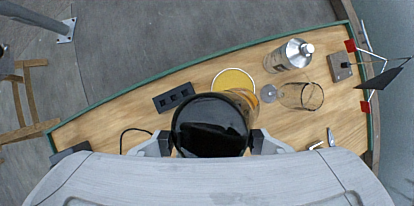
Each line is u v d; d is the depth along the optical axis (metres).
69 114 1.238
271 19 1.251
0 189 1.243
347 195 0.055
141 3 1.179
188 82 0.427
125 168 0.074
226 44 1.257
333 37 0.453
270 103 0.464
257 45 0.446
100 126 0.446
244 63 0.449
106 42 1.197
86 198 0.051
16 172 1.246
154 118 0.452
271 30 1.261
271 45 0.447
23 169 1.252
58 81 1.195
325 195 0.056
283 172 0.073
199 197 0.061
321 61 0.460
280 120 0.471
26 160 1.245
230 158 0.087
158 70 1.251
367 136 0.500
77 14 1.136
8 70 0.421
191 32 1.233
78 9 1.130
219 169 0.077
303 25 1.268
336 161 0.076
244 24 1.246
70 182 0.057
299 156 0.084
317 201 0.055
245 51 0.446
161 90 0.445
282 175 0.072
